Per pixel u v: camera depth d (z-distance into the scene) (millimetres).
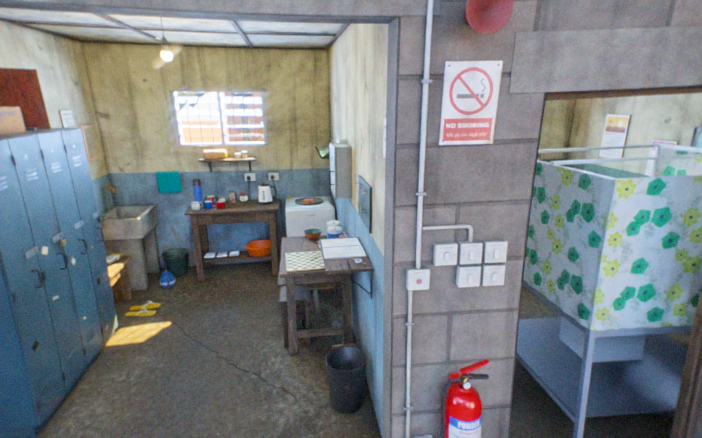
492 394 1916
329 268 2628
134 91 4702
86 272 3346
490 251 1681
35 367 2722
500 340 1843
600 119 5015
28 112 3209
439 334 1796
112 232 4487
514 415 2870
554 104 5379
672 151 3262
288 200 5066
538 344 3241
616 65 1569
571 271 2445
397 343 1781
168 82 4719
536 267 2782
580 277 2386
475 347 1837
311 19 1453
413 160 1568
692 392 2163
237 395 3059
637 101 4521
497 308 1797
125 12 1393
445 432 1804
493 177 1629
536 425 2794
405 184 1589
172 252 5176
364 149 2770
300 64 4841
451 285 1738
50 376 2871
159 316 4159
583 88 1576
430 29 1429
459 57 1487
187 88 4759
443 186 1612
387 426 1949
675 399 2726
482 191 1639
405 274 1696
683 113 4046
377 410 2781
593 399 2699
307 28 3459
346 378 2769
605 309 2314
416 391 1860
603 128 4974
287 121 4994
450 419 1755
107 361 3503
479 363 1741
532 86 1548
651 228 2214
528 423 2808
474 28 1341
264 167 5107
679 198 2189
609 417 2882
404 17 1427
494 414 1947
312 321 3995
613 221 2177
